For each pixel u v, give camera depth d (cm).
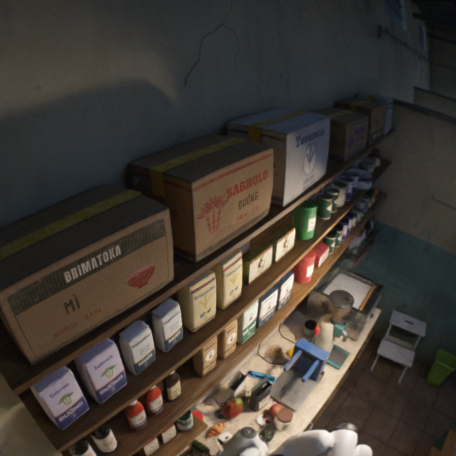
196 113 104.9
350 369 270.1
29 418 103.1
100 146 86.6
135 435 108.4
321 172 128.0
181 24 86.3
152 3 76.9
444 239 212.4
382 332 298.9
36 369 65.2
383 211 252.5
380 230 262.3
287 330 227.3
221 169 82.3
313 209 136.2
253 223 102.1
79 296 67.4
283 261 133.6
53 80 70.2
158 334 98.5
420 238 231.9
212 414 181.6
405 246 247.1
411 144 205.5
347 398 258.0
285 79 131.8
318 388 184.1
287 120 111.0
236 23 100.1
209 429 173.6
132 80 84.5
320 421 245.6
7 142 69.2
